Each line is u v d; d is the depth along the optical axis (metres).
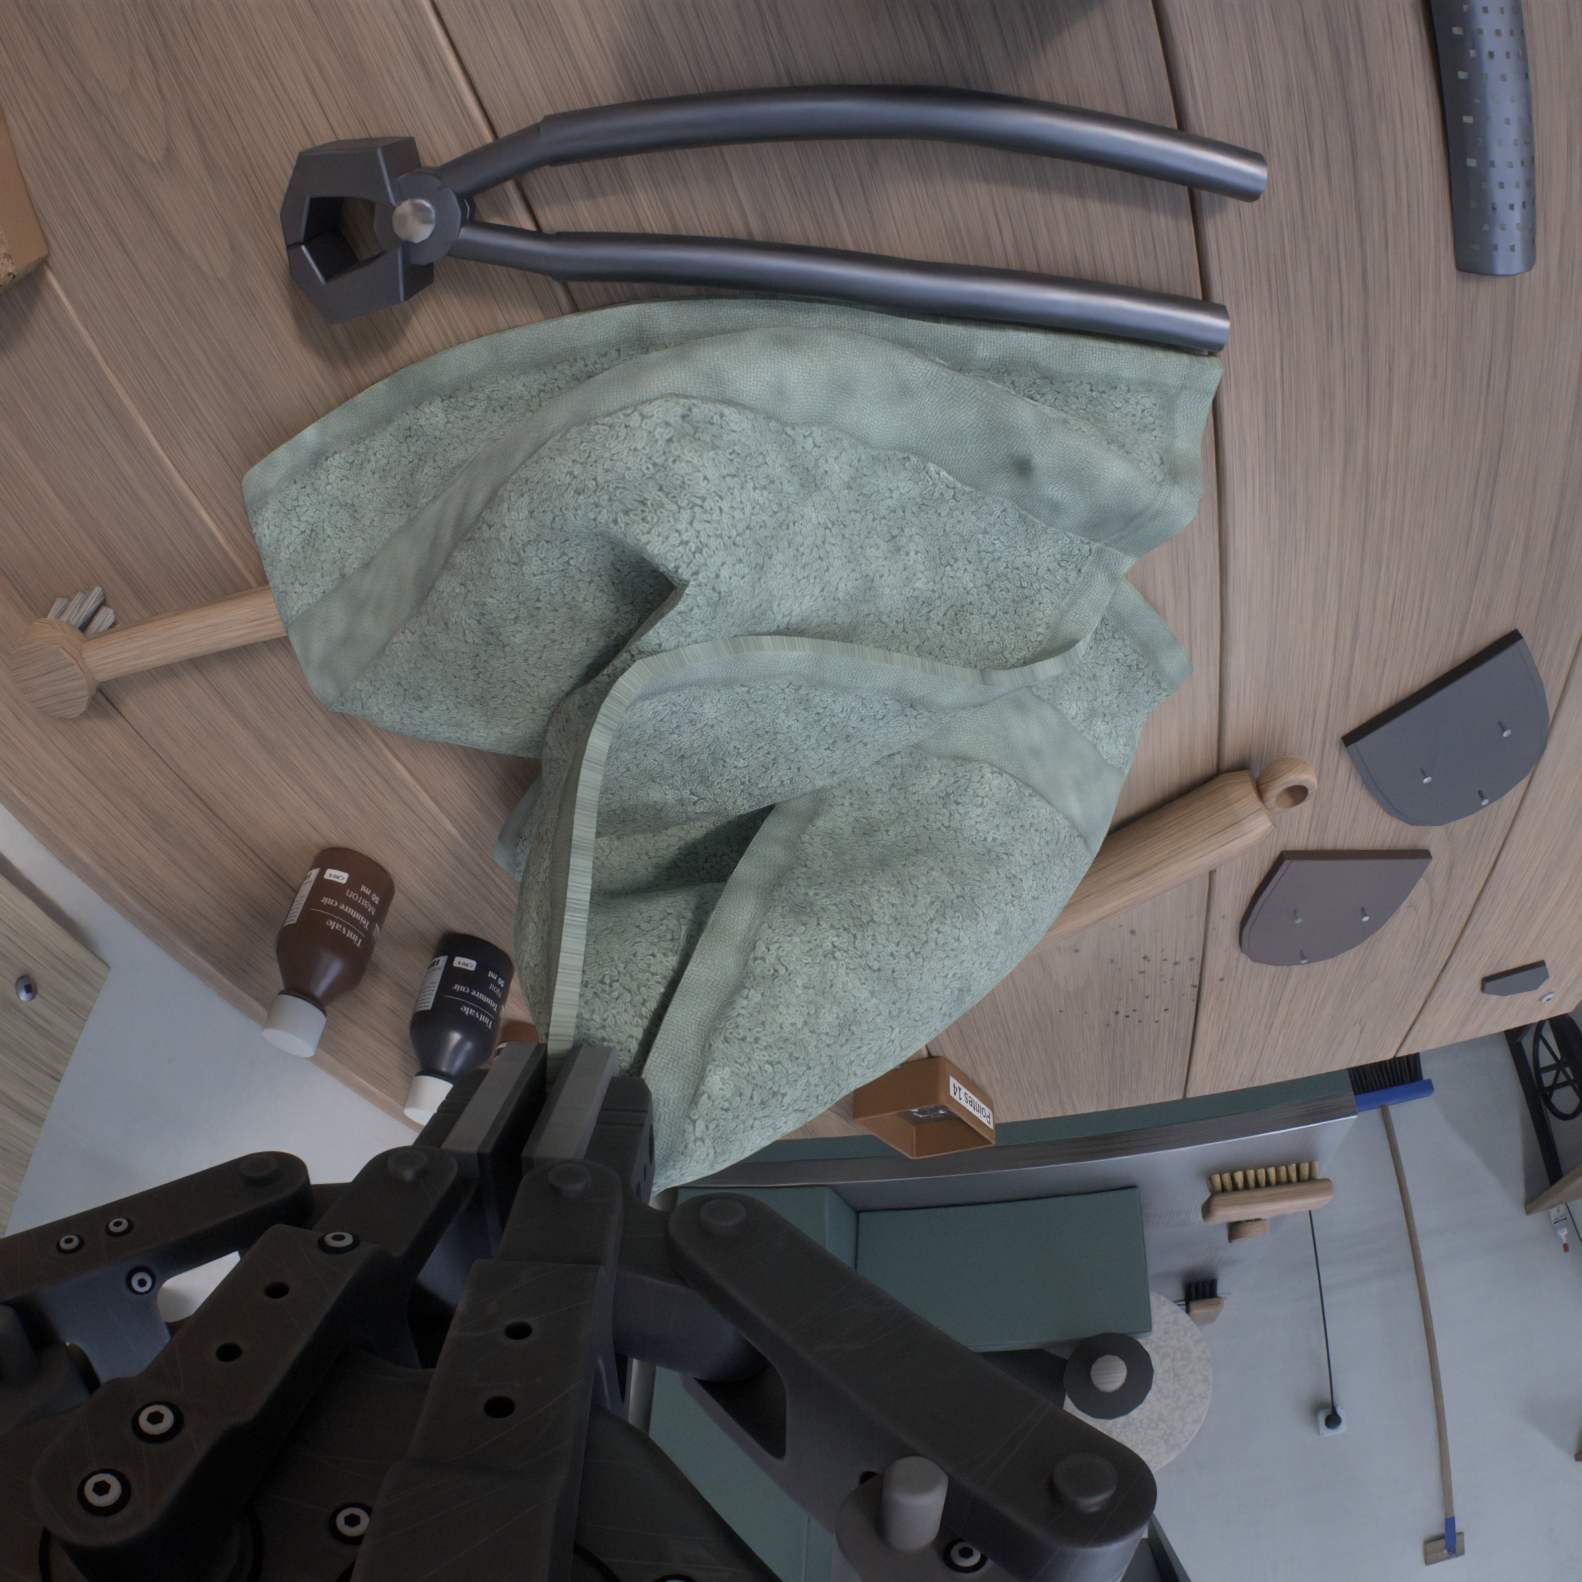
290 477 0.189
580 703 0.179
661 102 0.128
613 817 0.214
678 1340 0.083
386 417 0.185
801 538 0.170
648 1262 0.085
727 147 0.143
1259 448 0.184
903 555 0.192
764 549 0.161
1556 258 0.128
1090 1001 0.386
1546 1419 1.192
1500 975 0.363
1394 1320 1.538
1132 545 0.190
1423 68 0.106
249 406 0.185
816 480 0.171
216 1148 0.303
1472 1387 1.340
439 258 0.149
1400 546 0.198
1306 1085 0.540
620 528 0.146
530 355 0.175
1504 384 0.157
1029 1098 0.475
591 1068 0.123
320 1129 0.366
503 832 0.272
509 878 0.338
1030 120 0.126
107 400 0.177
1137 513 0.177
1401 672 0.231
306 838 0.328
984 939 0.203
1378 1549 1.183
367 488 0.194
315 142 0.134
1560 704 0.231
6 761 0.219
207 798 0.312
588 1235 0.082
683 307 0.166
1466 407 0.164
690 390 0.149
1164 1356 0.595
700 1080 0.152
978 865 0.210
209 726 0.279
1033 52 0.123
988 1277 0.600
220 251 0.151
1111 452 0.169
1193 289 0.158
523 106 0.134
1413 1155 1.780
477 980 0.361
